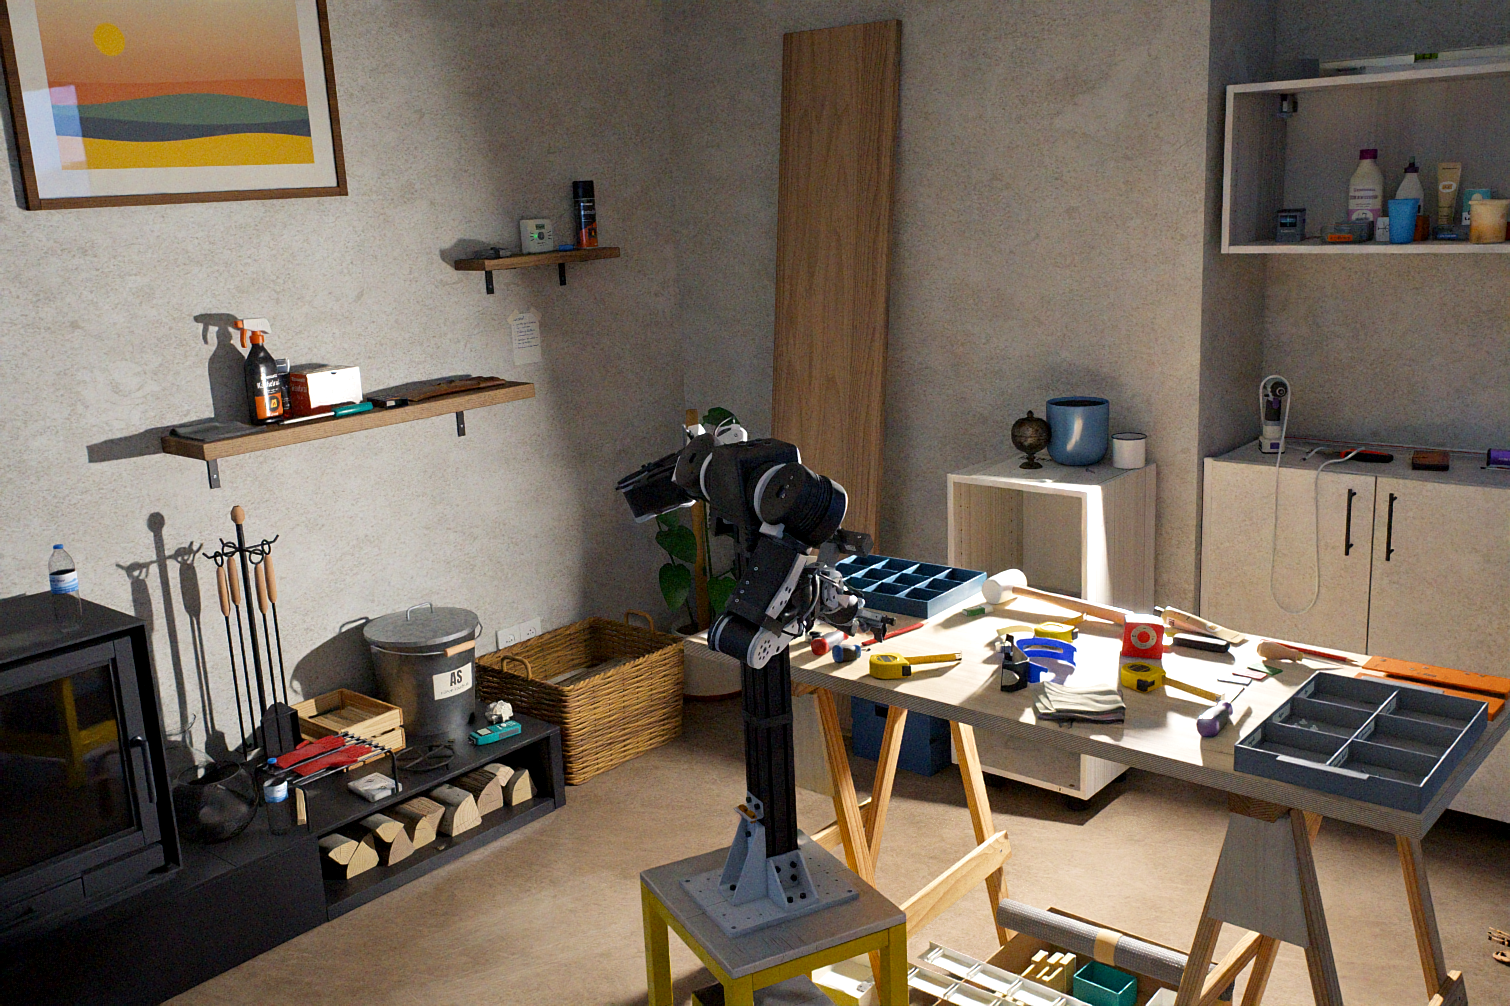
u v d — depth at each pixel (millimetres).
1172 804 3643
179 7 3264
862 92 3965
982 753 3790
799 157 4131
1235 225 3484
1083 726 2204
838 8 4019
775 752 2279
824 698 2613
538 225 4105
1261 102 3518
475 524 4111
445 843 3541
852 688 2452
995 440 3969
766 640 2022
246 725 3618
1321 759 2041
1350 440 3744
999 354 3904
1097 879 3285
